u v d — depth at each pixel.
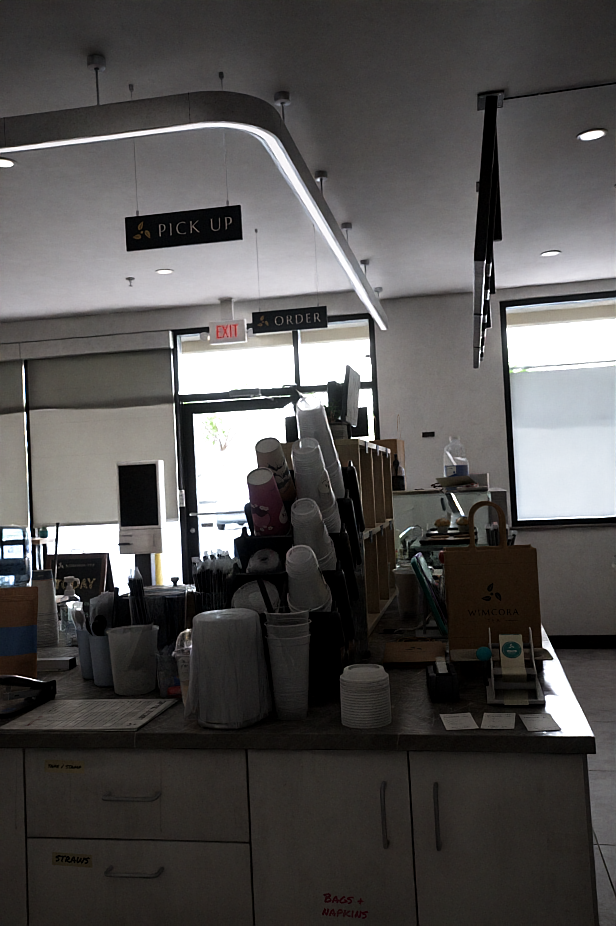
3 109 3.526
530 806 1.522
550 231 5.340
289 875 1.602
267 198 4.732
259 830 1.614
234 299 7.186
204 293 6.929
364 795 1.578
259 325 5.251
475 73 3.213
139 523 7.177
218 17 2.750
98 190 4.490
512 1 2.749
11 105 3.493
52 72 3.054
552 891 1.513
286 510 2.096
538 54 3.099
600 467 6.804
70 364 7.613
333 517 1.976
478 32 2.924
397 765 1.568
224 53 2.973
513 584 2.122
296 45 2.943
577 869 1.505
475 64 3.144
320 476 1.907
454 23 2.858
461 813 1.544
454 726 1.577
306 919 1.594
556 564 6.772
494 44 3.009
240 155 4.109
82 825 1.681
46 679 2.167
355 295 7.123
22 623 2.160
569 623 6.745
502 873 1.529
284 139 3.129
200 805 1.637
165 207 4.802
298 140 3.738
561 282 6.781
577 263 6.194
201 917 1.632
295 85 3.231
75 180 4.336
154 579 7.238
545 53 3.094
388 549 3.495
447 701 1.751
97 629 2.032
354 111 3.479
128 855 1.662
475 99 3.430
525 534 6.822
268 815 1.611
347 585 2.032
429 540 3.576
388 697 1.623
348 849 1.582
